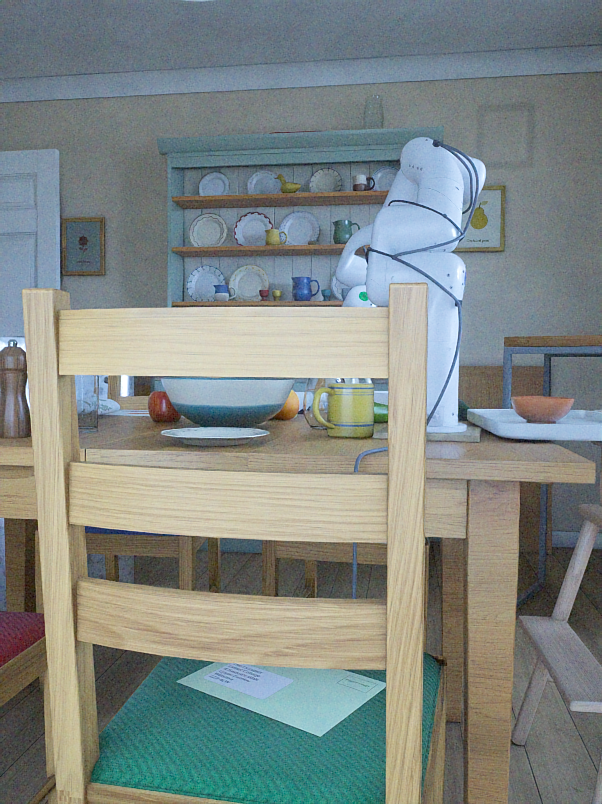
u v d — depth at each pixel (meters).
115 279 3.727
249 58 3.415
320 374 0.588
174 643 0.651
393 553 0.606
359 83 3.486
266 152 3.343
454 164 1.279
